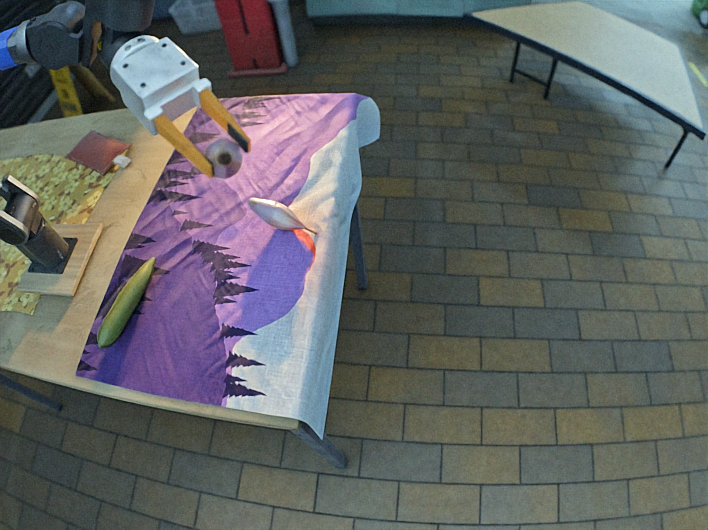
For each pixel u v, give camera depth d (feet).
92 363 1.874
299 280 2.067
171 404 1.753
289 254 2.161
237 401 1.749
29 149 3.005
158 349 1.904
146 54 1.235
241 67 7.846
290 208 2.334
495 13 6.514
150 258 2.213
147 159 2.702
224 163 1.180
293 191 2.404
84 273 2.195
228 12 6.796
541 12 6.560
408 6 8.108
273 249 2.186
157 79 1.205
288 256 2.155
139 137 2.860
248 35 7.216
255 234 2.250
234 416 1.715
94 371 1.849
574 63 5.657
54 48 1.162
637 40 6.050
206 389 1.785
